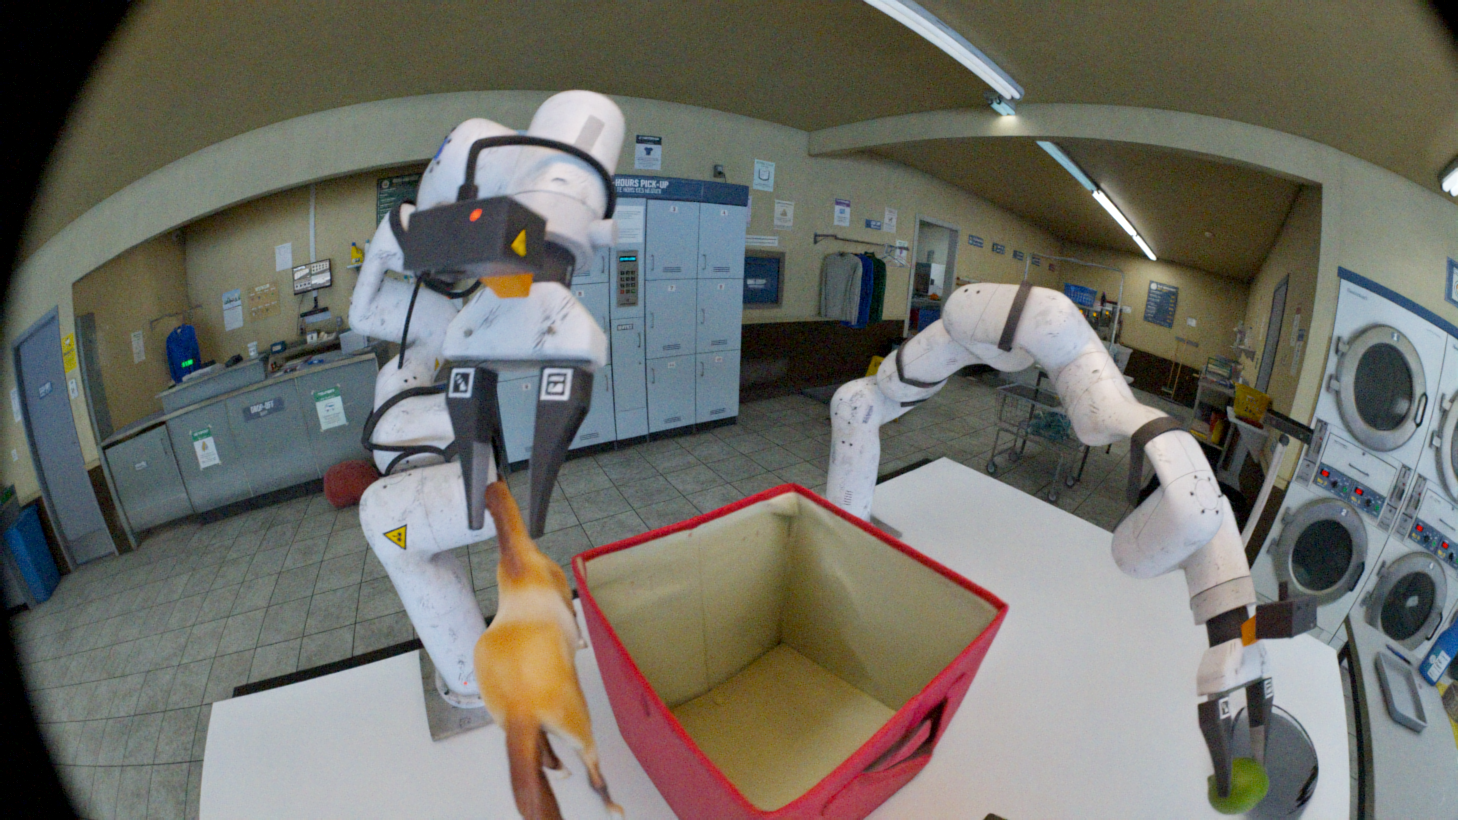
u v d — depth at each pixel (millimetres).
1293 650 498
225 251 1975
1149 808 339
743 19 1587
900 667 453
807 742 457
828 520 495
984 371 6615
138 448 910
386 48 1055
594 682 550
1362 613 965
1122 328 6721
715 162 3291
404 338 428
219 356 2295
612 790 407
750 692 545
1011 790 414
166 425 1125
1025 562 859
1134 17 848
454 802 335
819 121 3306
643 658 458
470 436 243
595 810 379
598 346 261
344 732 350
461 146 232
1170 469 314
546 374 246
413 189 3339
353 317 401
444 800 332
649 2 1359
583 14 1371
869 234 4598
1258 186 1677
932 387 741
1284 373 1666
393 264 389
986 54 1627
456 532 402
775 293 4174
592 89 2399
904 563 425
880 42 1739
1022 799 400
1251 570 1641
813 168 3861
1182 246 4645
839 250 4435
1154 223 4060
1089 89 1628
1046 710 522
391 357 3582
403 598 390
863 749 225
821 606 536
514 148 264
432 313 487
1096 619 689
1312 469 1293
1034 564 852
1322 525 1541
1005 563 857
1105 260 7230
